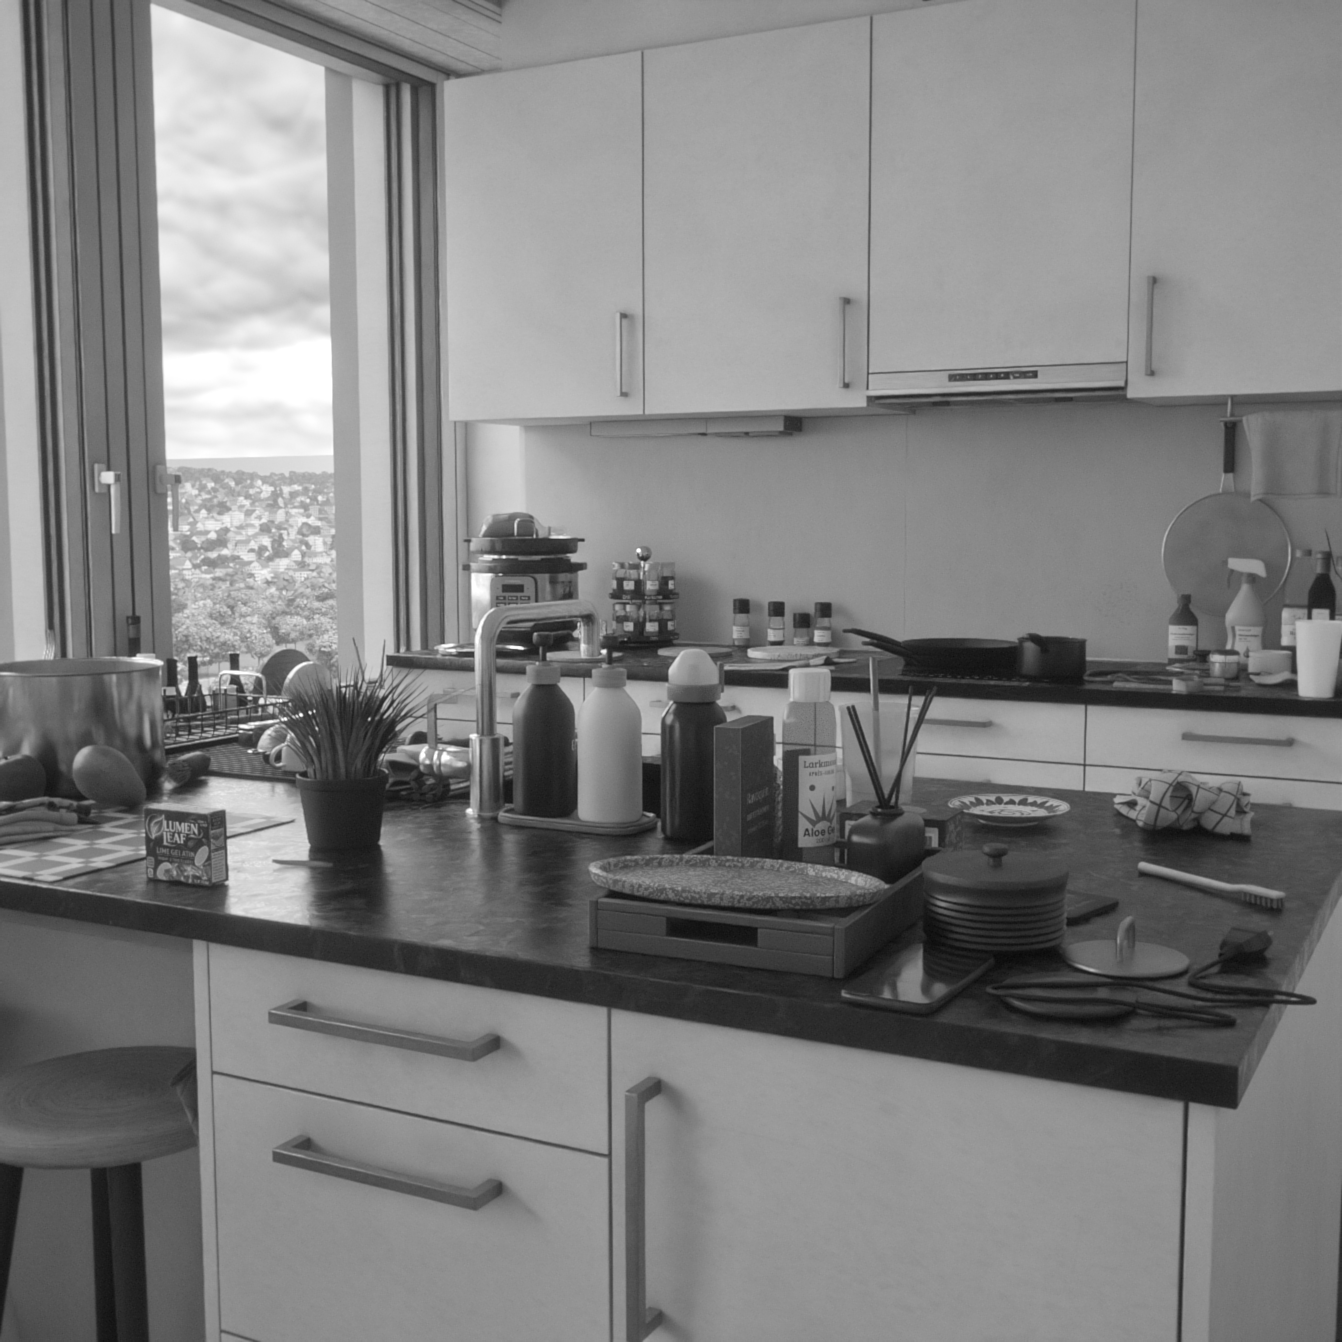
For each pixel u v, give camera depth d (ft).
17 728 6.664
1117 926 4.610
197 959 4.924
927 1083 3.838
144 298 12.422
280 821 6.158
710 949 4.244
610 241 13.299
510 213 13.726
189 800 6.656
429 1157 4.569
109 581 12.241
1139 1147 3.613
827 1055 3.955
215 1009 4.908
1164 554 12.453
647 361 13.242
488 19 13.967
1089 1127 3.663
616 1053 4.243
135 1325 5.343
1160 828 5.917
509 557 13.958
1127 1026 3.717
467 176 13.895
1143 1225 3.625
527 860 5.498
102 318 12.095
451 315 14.101
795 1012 3.930
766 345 12.734
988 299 11.877
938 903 4.357
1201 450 12.305
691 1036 4.131
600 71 13.201
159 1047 6.163
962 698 11.214
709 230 12.875
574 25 13.355
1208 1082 3.480
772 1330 4.097
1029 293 11.732
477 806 6.291
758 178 12.638
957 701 11.232
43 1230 6.848
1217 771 10.453
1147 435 12.482
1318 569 11.394
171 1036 6.387
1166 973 4.101
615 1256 4.302
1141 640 12.644
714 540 14.311
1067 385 11.610
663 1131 4.196
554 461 15.014
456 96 13.874
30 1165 5.228
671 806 5.807
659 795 7.614
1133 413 12.517
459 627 16.290
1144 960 4.189
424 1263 4.613
